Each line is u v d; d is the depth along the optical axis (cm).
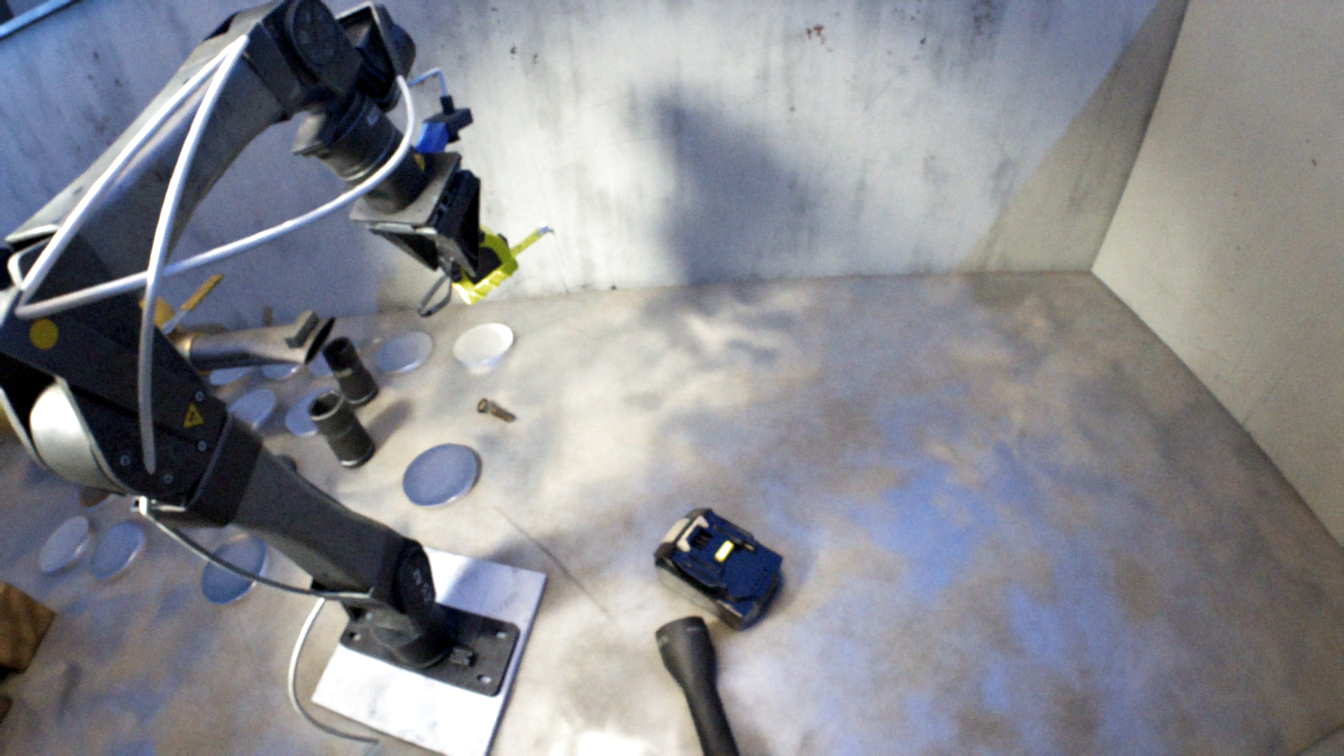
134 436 16.4
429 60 63.8
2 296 11.2
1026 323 82.7
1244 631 40.3
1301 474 51.3
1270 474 54.9
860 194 83.4
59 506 56.3
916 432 66.0
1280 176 51.1
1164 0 59.3
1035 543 52.5
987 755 37.2
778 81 70.5
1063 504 55.9
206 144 19.9
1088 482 57.9
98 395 14.6
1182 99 65.6
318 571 32.5
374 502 59.9
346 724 40.1
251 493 23.7
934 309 86.0
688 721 41.9
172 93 19.7
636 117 72.9
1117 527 52.6
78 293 12.8
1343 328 44.7
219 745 36.6
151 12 50.2
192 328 88.1
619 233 85.5
